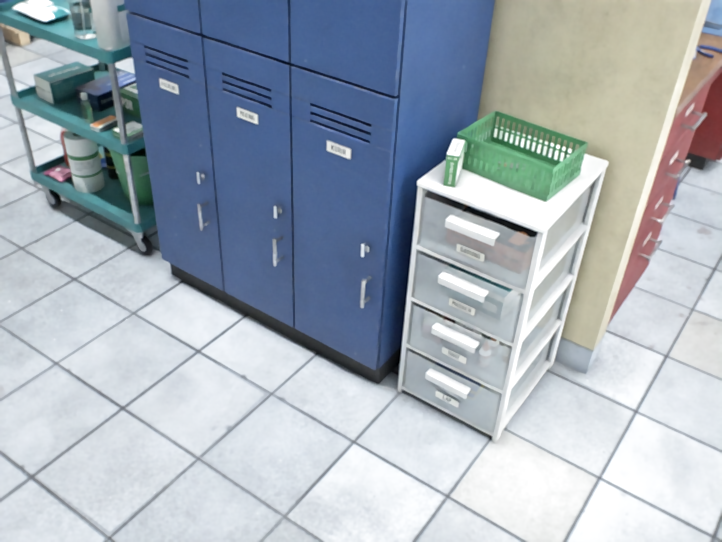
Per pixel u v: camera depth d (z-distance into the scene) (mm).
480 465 2026
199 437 2063
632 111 1846
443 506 1916
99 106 2656
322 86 1780
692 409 2226
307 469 1991
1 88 3833
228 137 2067
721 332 2516
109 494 1903
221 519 1858
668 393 2275
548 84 1941
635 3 1722
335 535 1835
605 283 2128
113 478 1943
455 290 1862
